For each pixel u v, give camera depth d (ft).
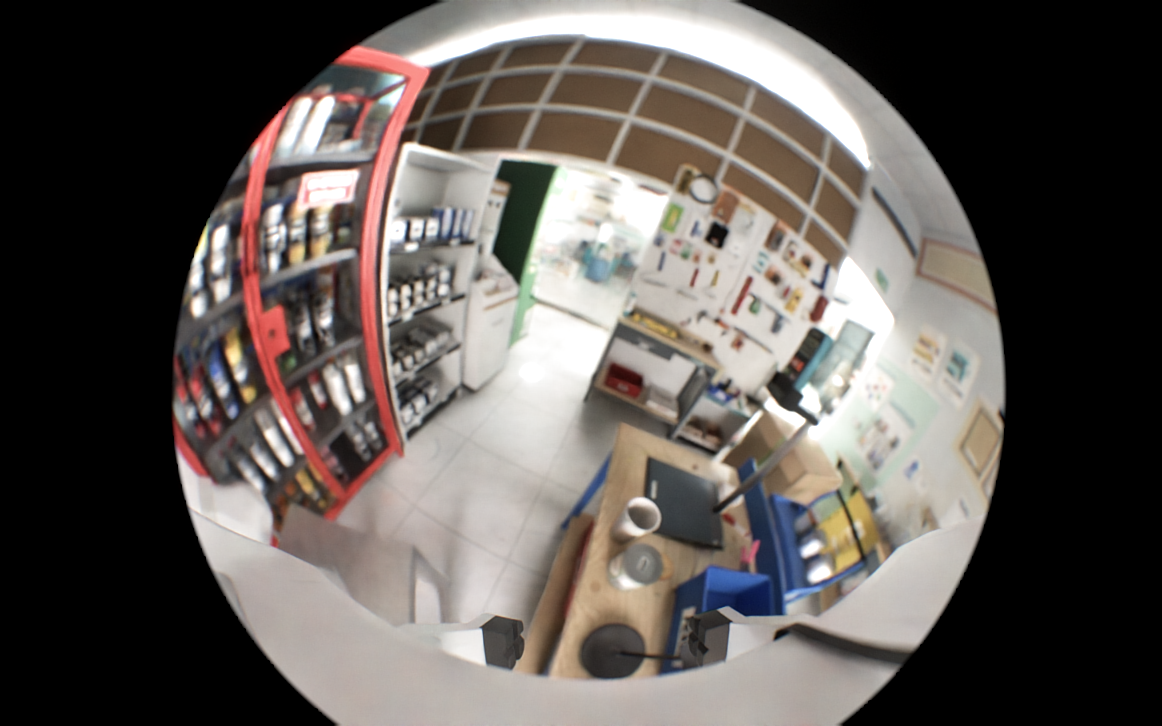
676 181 4.761
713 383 6.682
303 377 2.274
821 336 0.998
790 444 1.455
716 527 1.889
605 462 2.929
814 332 1.069
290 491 1.443
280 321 0.905
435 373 5.635
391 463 3.720
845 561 2.899
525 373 7.691
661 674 0.752
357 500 2.792
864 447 4.689
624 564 1.226
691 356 6.012
